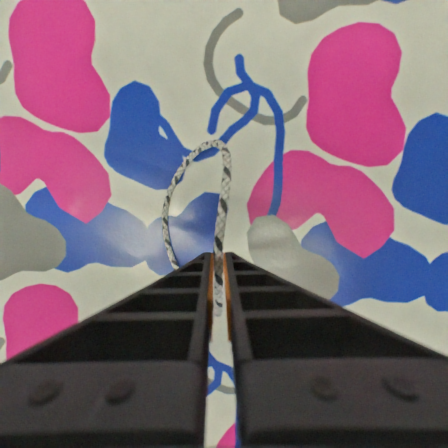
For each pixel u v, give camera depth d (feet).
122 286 0.691
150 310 0.256
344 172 0.635
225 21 0.610
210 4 0.607
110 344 0.207
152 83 0.632
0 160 0.668
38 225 0.683
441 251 0.646
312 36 0.605
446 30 0.593
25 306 0.709
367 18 0.597
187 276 0.301
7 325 0.717
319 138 0.629
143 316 0.204
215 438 0.729
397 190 0.635
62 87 0.642
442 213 0.636
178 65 0.625
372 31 0.599
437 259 0.649
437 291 0.658
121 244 0.679
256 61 0.616
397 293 0.663
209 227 0.664
